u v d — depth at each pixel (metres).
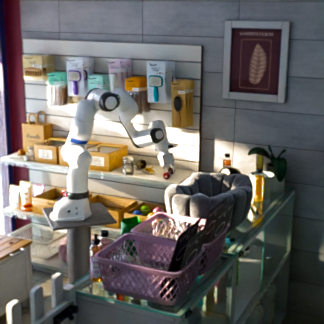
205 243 2.328
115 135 3.780
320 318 3.486
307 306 3.504
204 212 2.515
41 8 3.829
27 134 3.955
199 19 3.389
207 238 2.325
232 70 3.365
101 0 3.630
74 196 3.144
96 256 2.071
